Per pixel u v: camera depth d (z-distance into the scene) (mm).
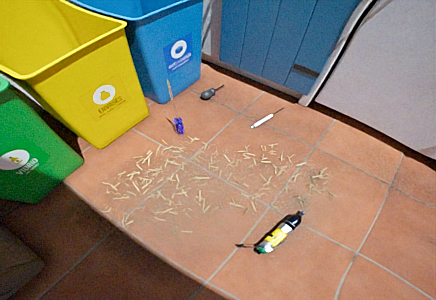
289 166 766
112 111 697
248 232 646
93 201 683
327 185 731
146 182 716
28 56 643
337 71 704
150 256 601
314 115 893
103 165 751
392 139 840
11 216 640
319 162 777
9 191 548
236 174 745
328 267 587
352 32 618
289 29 658
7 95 403
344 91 751
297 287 558
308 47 675
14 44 610
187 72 880
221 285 563
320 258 603
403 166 774
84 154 772
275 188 722
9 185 536
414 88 586
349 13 516
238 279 573
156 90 819
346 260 597
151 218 661
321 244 627
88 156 768
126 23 516
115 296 536
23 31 609
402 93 620
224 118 874
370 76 646
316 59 695
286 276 577
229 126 853
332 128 860
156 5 782
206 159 773
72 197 686
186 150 791
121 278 561
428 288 578
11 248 526
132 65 636
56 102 512
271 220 666
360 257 601
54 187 695
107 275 563
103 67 559
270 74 854
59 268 568
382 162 782
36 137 523
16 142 480
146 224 651
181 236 635
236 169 755
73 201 679
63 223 637
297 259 604
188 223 656
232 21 745
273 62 801
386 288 566
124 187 711
